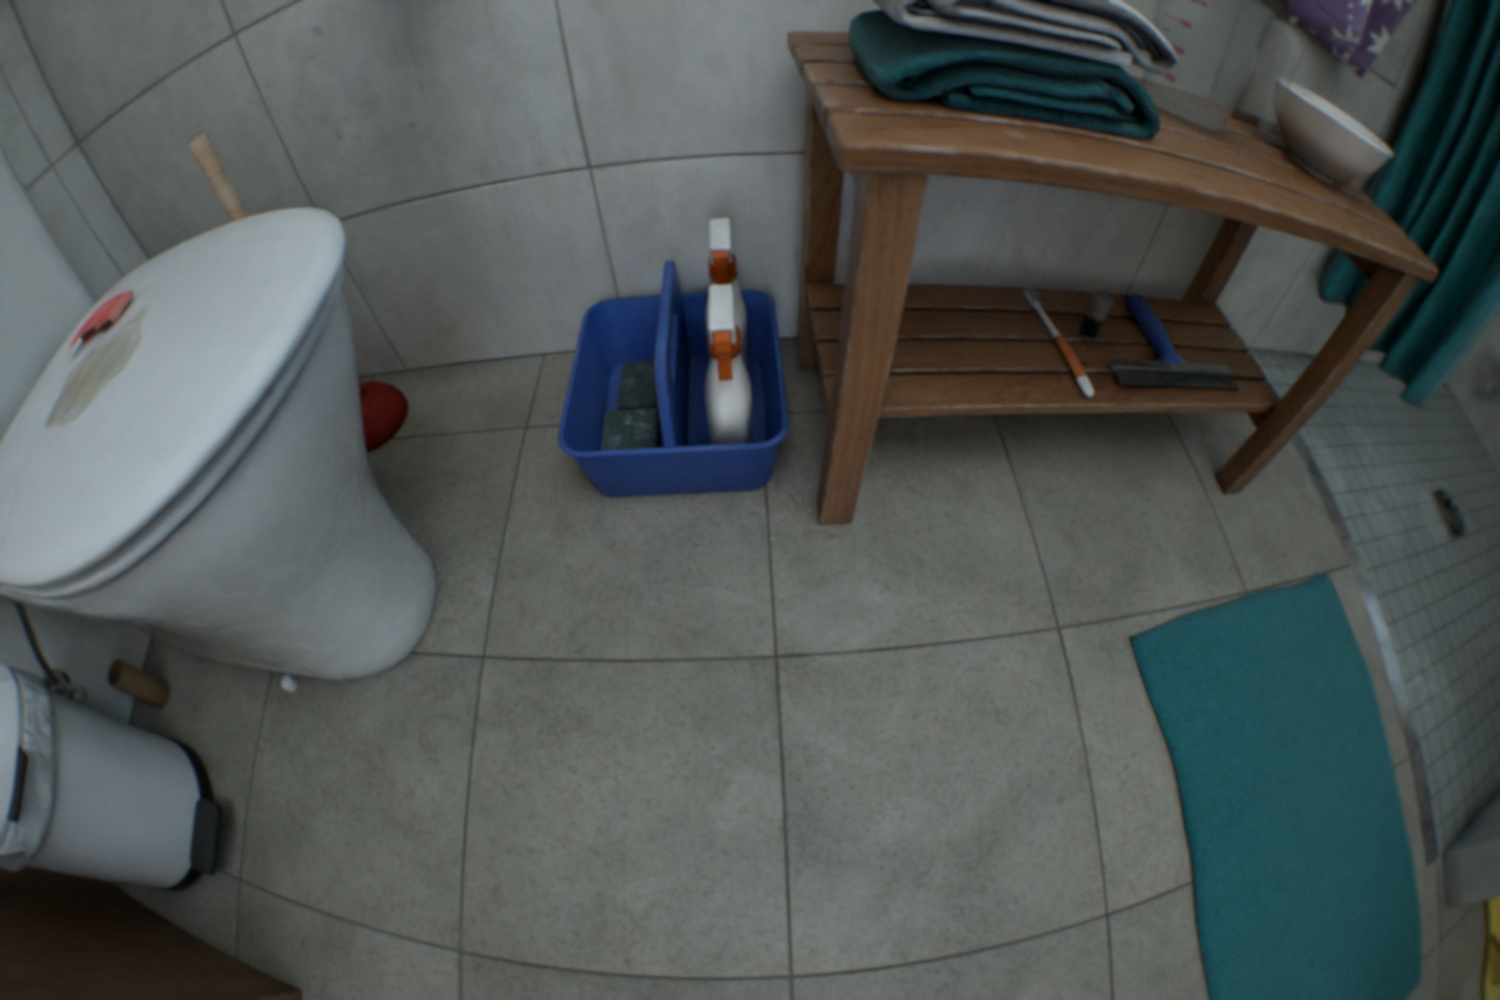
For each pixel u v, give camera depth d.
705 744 0.541
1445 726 0.374
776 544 0.666
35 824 0.203
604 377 0.799
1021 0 0.265
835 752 0.530
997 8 0.276
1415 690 0.425
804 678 0.576
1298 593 0.554
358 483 0.435
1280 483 0.663
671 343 0.666
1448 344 0.389
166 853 0.365
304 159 0.539
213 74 0.405
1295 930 0.313
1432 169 0.335
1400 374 0.520
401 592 0.557
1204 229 0.639
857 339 0.432
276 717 0.546
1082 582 0.611
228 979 0.299
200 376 0.231
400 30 0.437
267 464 0.276
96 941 0.209
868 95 0.343
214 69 0.400
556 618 0.625
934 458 0.723
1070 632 0.578
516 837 0.486
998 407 0.565
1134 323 0.638
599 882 0.462
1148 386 0.574
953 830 0.473
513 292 0.765
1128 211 0.638
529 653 0.601
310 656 0.489
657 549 0.670
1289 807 0.402
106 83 0.342
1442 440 0.675
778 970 0.408
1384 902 0.278
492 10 0.440
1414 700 0.418
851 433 0.530
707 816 0.500
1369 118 0.397
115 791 0.323
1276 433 0.545
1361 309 0.376
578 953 0.419
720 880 0.463
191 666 0.577
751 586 0.638
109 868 0.285
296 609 0.403
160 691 0.532
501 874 0.463
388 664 0.574
